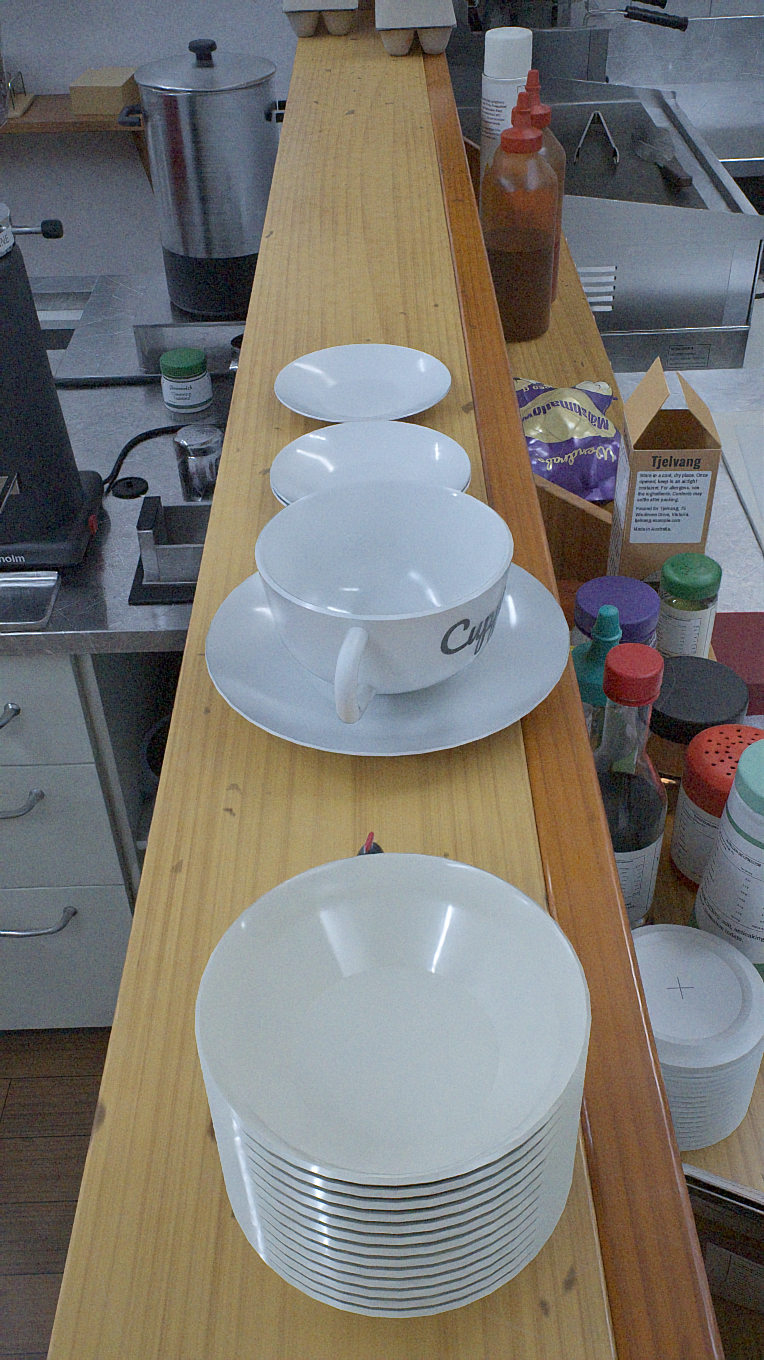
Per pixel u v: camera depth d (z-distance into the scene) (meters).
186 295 2.011
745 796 0.638
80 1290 0.389
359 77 1.572
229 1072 0.340
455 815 0.546
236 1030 0.356
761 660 1.344
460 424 0.835
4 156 3.528
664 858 0.818
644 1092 0.436
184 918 0.505
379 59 1.642
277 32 3.334
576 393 1.194
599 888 0.510
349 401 0.859
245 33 3.335
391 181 1.246
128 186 3.580
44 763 1.635
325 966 0.385
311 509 0.620
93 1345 0.377
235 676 0.599
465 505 0.615
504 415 0.843
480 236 1.115
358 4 1.877
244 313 2.018
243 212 1.920
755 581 1.539
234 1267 0.393
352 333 0.958
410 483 0.626
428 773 0.568
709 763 0.743
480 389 0.875
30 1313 1.759
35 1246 1.833
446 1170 0.307
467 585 0.630
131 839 1.755
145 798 1.411
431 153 1.315
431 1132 0.345
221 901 0.511
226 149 1.856
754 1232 0.537
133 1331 0.379
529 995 0.366
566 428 1.157
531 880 0.515
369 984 0.384
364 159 1.306
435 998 0.380
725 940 0.688
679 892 0.795
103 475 1.759
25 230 1.375
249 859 0.529
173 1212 0.408
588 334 1.477
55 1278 1.795
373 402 0.856
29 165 3.543
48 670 1.535
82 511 1.589
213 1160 0.421
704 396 1.938
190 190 1.892
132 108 1.937
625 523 0.911
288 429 0.837
